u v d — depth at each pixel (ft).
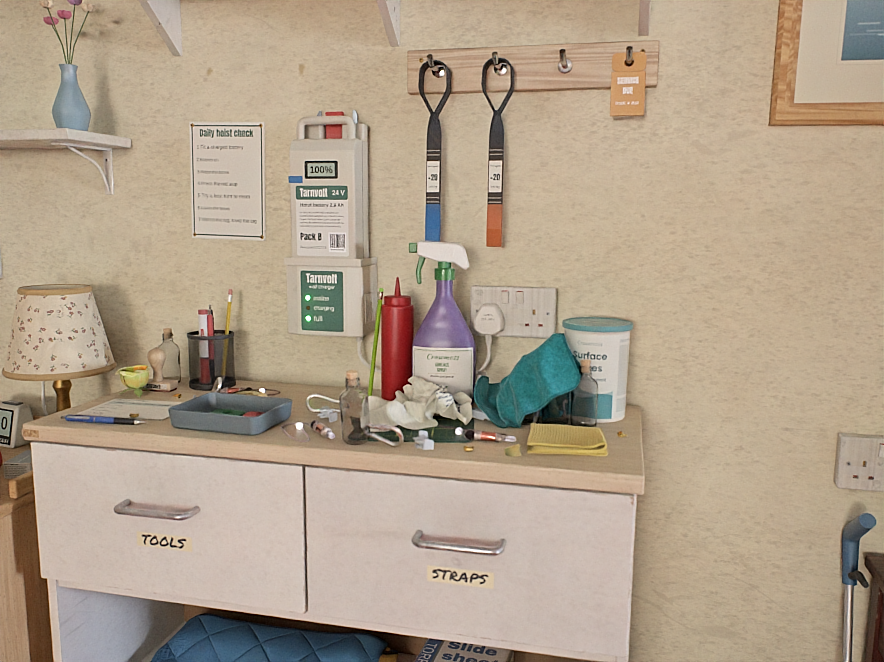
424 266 4.413
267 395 4.328
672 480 4.266
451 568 3.298
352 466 3.329
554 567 3.190
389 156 4.363
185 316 4.824
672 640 4.405
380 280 4.488
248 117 4.526
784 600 4.222
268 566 3.511
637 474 3.056
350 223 4.191
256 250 4.643
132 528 3.655
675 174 4.020
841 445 3.936
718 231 4.013
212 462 3.497
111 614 4.312
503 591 3.259
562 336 3.648
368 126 4.365
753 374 4.081
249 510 3.490
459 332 4.036
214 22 4.486
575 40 4.036
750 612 4.276
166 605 4.840
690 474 4.238
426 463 3.246
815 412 4.037
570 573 3.178
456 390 4.061
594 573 3.153
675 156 4.007
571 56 3.996
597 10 3.988
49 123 4.842
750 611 4.275
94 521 3.701
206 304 4.777
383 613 3.410
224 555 3.558
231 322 4.755
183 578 3.630
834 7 3.714
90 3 4.652
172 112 4.634
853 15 3.700
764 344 4.045
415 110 4.289
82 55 4.717
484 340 4.396
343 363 4.622
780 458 4.113
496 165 4.068
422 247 4.012
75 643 4.032
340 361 4.624
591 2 3.989
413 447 3.385
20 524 3.924
